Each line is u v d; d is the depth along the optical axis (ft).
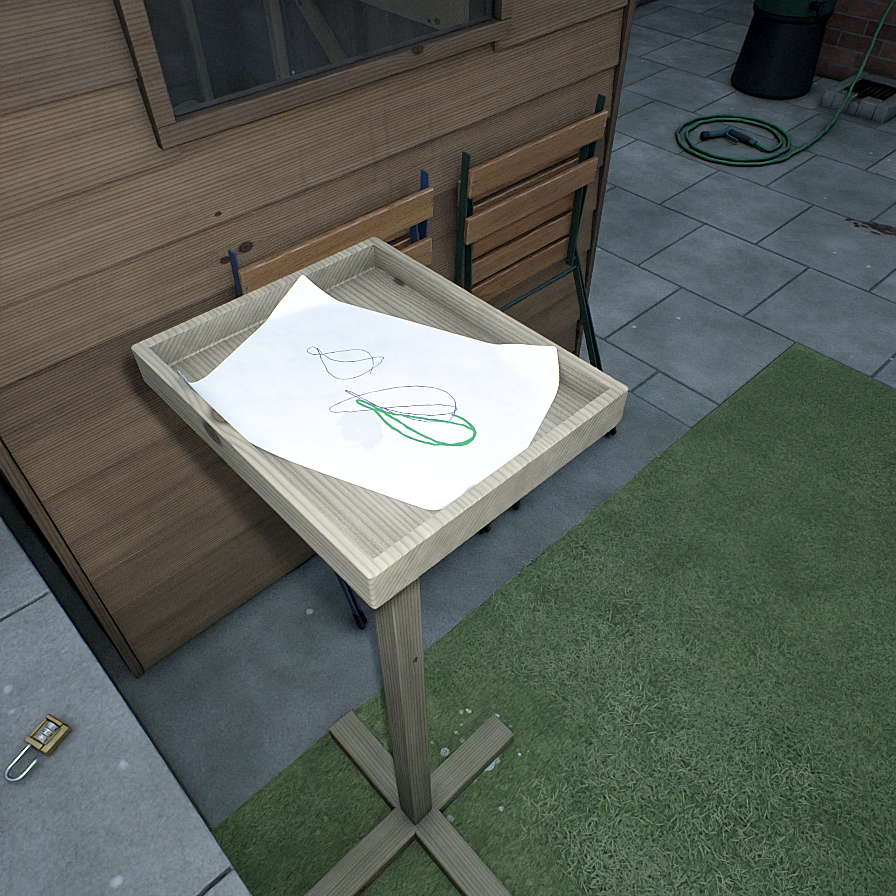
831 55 13.255
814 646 5.574
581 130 5.303
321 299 2.476
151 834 3.270
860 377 7.726
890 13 12.347
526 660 5.488
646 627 5.681
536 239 5.858
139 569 4.839
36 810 3.344
